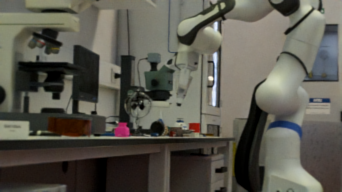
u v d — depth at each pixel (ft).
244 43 16.777
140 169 10.501
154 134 7.956
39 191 3.979
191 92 12.286
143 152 6.388
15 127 3.579
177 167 10.371
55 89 5.872
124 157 10.570
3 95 5.843
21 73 5.903
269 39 16.633
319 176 11.736
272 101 6.328
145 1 10.891
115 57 12.623
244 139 8.965
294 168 6.466
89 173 10.609
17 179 8.119
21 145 3.493
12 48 5.909
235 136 12.395
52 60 9.129
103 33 11.928
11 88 5.892
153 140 6.191
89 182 10.613
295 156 6.523
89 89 8.110
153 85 9.199
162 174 7.050
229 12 7.038
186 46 7.649
